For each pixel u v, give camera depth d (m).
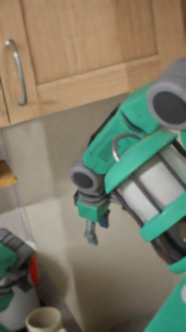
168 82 1.035
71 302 1.975
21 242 1.118
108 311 2.042
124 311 2.066
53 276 1.917
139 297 2.069
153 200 0.865
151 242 0.902
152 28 1.407
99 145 1.245
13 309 1.455
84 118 1.773
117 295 2.032
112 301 2.033
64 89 1.373
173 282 2.100
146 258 2.022
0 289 1.139
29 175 1.771
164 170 0.874
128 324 1.974
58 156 1.784
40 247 1.865
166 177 0.871
